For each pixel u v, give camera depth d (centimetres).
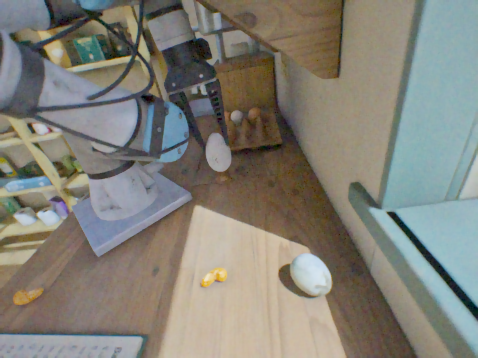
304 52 29.3
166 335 27.3
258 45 143.2
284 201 44.3
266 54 94.6
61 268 39.0
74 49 135.2
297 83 55.6
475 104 18.9
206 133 82.4
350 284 28.9
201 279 32.9
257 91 92.2
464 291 16.9
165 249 38.8
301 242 35.5
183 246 38.7
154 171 51.0
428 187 23.2
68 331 29.6
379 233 23.6
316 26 27.8
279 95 87.1
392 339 23.5
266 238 37.3
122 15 135.1
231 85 91.0
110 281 35.1
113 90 29.7
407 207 24.5
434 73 17.7
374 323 24.9
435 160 21.6
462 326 15.2
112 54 145.6
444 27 16.2
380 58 21.4
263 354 24.2
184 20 36.3
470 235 20.6
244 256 35.0
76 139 37.9
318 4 26.7
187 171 60.7
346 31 27.3
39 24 30.4
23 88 20.3
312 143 49.5
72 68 119.7
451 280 17.7
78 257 40.5
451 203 24.0
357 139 28.3
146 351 26.2
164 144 33.7
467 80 18.0
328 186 42.5
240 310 28.4
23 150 179.9
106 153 34.3
